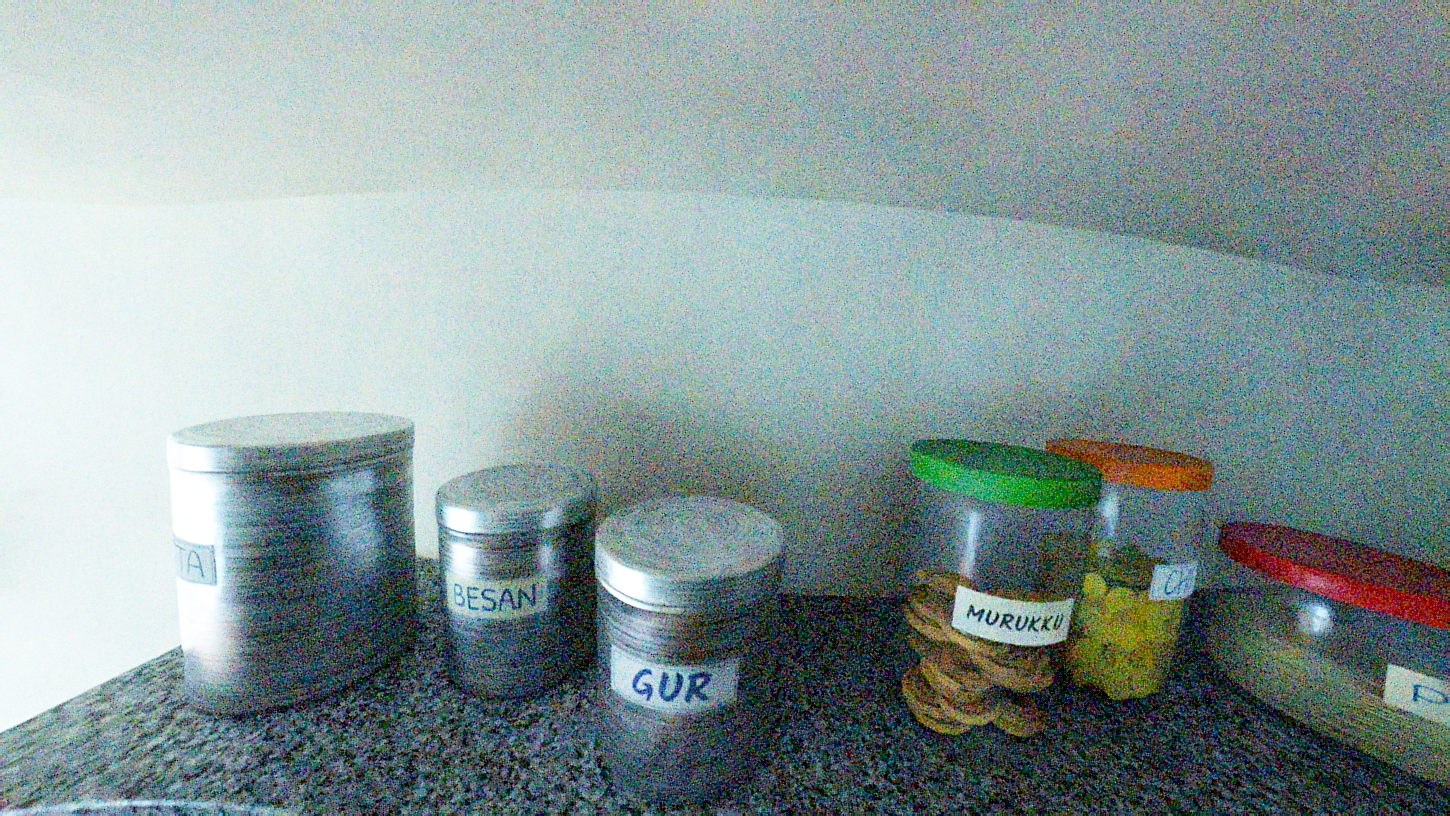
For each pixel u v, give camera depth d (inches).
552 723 9.32
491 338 16.39
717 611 7.47
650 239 16.24
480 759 8.00
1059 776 8.15
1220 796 7.26
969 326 16.29
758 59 8.51
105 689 7.93
